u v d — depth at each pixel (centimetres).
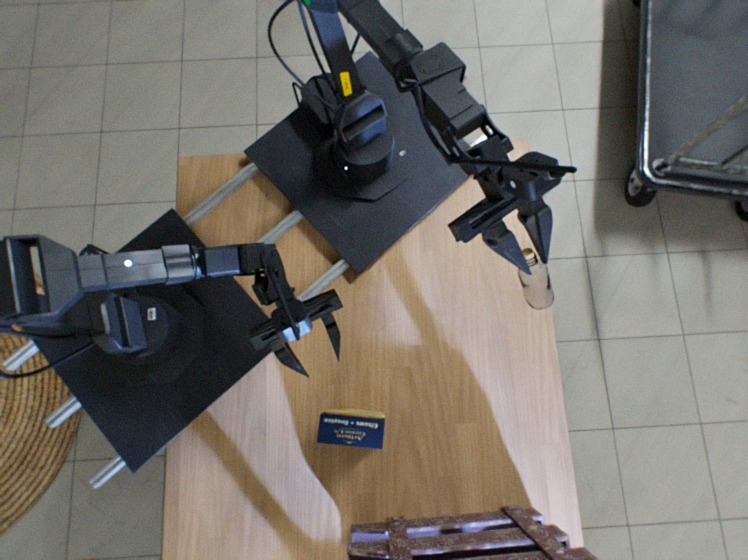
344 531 90.1
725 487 172.5
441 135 57.5
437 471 92.5
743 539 168.7
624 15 216.9
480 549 78.4
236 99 206.5
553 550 66.8
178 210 104.2
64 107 205.3
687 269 190.5
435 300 100.0
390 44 59.0
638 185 187.1
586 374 181.2
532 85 208.7
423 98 58.9
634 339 184.2
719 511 170.7
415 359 97.3
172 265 62.5
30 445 174.0
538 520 86.4
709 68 177.6
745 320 186.0
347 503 91.2
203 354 94.7
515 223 103.8
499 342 98.1
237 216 103.9
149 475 172.5
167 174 198.6
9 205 195.2
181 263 63.2
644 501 171.4
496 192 56.7
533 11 217.1
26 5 216.6
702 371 181.6
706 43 180.0
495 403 95.4
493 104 206.5
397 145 103.9
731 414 178.2
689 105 174.1
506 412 95.0
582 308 186.8
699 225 194.7
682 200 197.1
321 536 89.9
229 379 93.6
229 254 64.0
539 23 215.7
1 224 193.5
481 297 100.2
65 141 201.7
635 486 172.5
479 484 92.0
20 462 172.7
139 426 91.6
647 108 173.8
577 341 184.0
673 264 190.9
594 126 204.4
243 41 212.9
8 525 168.2
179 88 207.6
